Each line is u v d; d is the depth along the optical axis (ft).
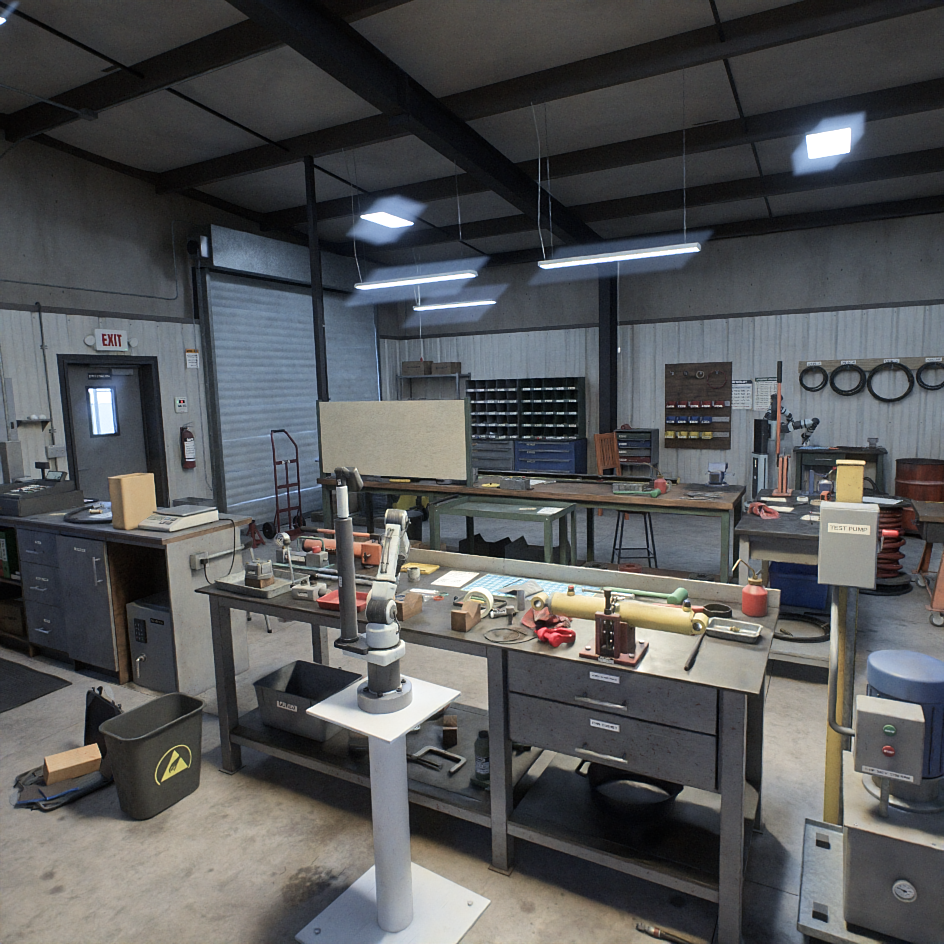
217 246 23.465
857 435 25.680
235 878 7.699
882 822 6.094
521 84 16.126
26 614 14.208
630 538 23.668
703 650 6.914
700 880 6.603
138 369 22.684
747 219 26.500
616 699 6.788
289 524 25.432
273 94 16.823
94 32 14.321
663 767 6.636
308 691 10.557
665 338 28.613
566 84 15.609
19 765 10.173
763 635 7.271
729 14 13.501
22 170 19.029
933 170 19.975
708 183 22.818
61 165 19.990
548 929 6.865
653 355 29.014
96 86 16.507
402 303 35.170
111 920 7.133
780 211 25.076
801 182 21.649
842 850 7.277
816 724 10.748
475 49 14.760
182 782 9.165
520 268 31.765
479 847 8.106
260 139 19.645
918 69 15.293
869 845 6.031
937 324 24.006
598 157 20.059
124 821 8.777
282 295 27.517
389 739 5.977
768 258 26.664
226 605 9.412
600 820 7.544
